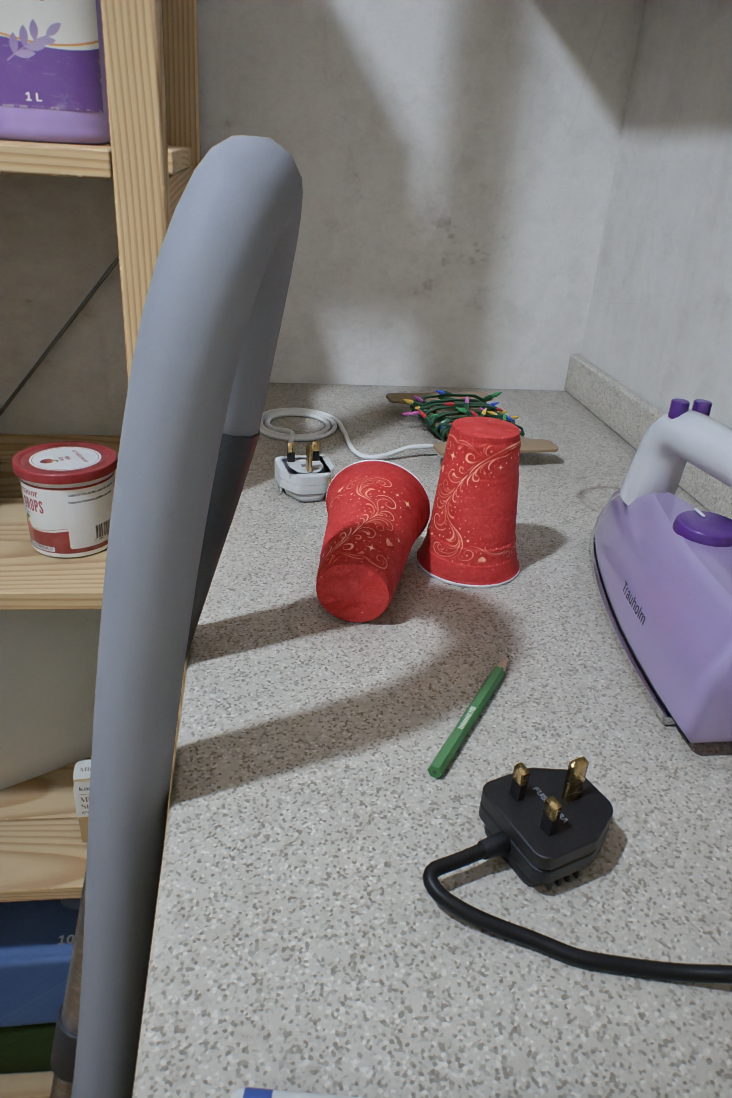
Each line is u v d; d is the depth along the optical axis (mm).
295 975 302
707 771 419
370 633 516
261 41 854
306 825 369
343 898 335
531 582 591
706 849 371
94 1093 442
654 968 307
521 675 486
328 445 826
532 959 315
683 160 804
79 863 856
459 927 326
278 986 298
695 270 783
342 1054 277
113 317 967
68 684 940
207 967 303
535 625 538
